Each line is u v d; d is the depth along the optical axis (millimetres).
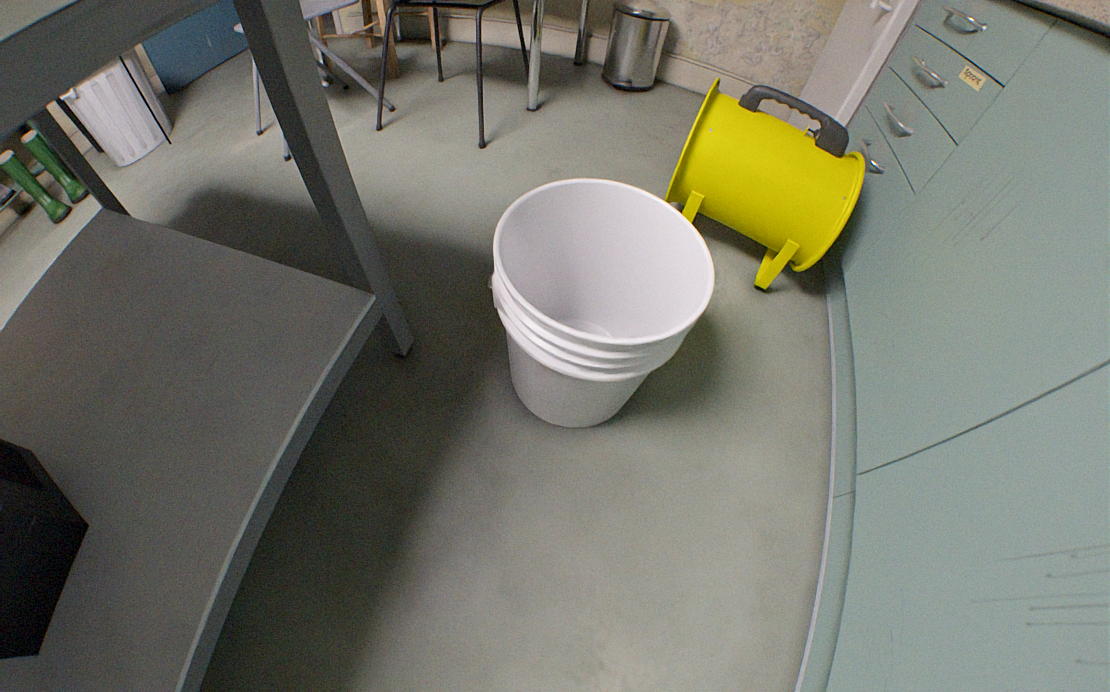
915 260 569
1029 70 275
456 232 993
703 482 731
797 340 916
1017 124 315
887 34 650
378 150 1166
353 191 456
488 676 546
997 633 221
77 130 1178
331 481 678
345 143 1187
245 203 1028
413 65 1536
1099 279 201
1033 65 266
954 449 389
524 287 708
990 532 286
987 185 388
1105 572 139
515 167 1145
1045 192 276
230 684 468
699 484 729
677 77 1557
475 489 698
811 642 570
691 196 853
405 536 647
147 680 290
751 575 647
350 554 620
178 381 500
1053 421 242
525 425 763
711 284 485
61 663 259
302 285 602
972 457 353
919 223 568
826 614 572
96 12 104
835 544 642
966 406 387
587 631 593
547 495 703
